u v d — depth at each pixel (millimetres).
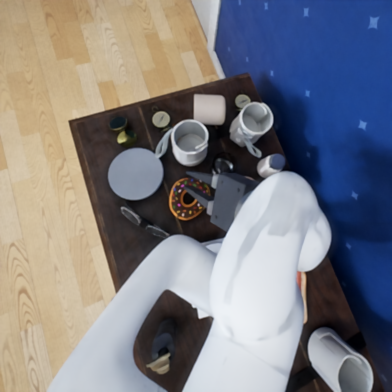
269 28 749
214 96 721
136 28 1357
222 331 240
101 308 1019
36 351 950
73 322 991
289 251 246
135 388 255
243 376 212
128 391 249
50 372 943
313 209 295
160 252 393
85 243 1065
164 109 757
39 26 1262
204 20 1335
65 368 253
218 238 695
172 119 754
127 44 1324
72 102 1199
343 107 565
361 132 538
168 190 702
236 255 245
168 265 381
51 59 1231
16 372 926
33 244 1030
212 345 236
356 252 701
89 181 671
